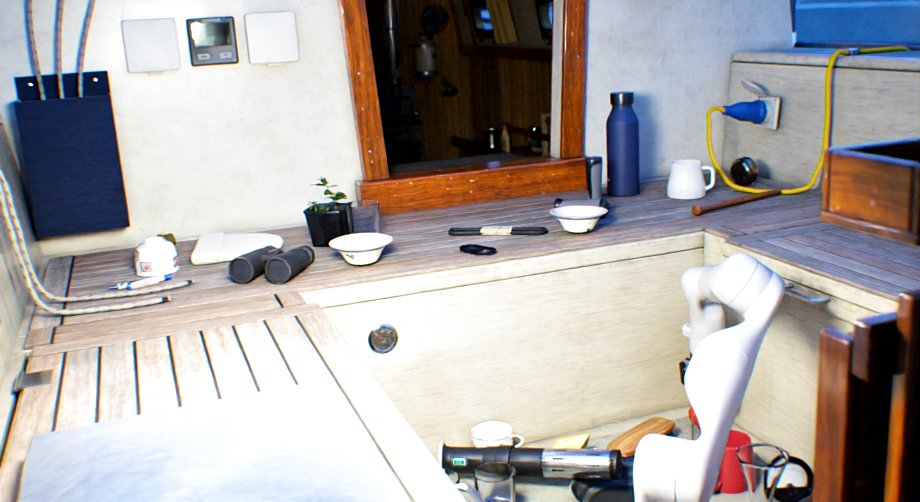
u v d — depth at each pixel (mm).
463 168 2516
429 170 2520
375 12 5371
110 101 2078
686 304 2098
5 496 1033
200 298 1750
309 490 912
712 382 1346
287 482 930
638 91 2667
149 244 1930
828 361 796
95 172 2100
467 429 1967
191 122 2250
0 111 2097
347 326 1820
